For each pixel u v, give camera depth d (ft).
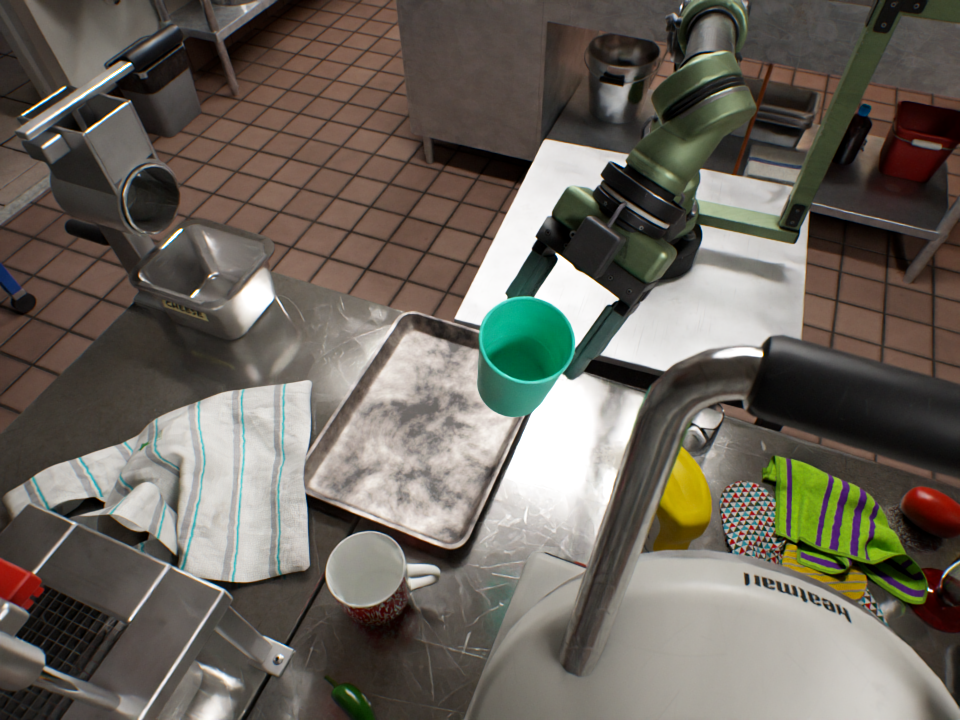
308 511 2.679
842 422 0.710
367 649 2.352
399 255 7.813
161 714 2.051
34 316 7.231
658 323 3.497
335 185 8.634
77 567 1.936
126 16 9.032
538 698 1.123
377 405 2.993
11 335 7.057
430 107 8.071
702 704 0.999
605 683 1.062
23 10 7.760
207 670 2.305
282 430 2.845
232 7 9.667
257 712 2.224
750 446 2.868
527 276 1.736
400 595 2.238
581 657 1.049
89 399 3.016
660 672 1.028
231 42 10.965
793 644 0.984
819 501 2.658
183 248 3.279
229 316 3.070
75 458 2.825
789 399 0.718
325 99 9.930
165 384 3.069
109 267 7.697
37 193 8.535
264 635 2.379
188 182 8.685
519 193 4.164
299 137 9.315
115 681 1.745
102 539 1.990
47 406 2.991
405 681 2.287
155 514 2.418
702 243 3.883
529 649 1.139
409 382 3.073
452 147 9.154
